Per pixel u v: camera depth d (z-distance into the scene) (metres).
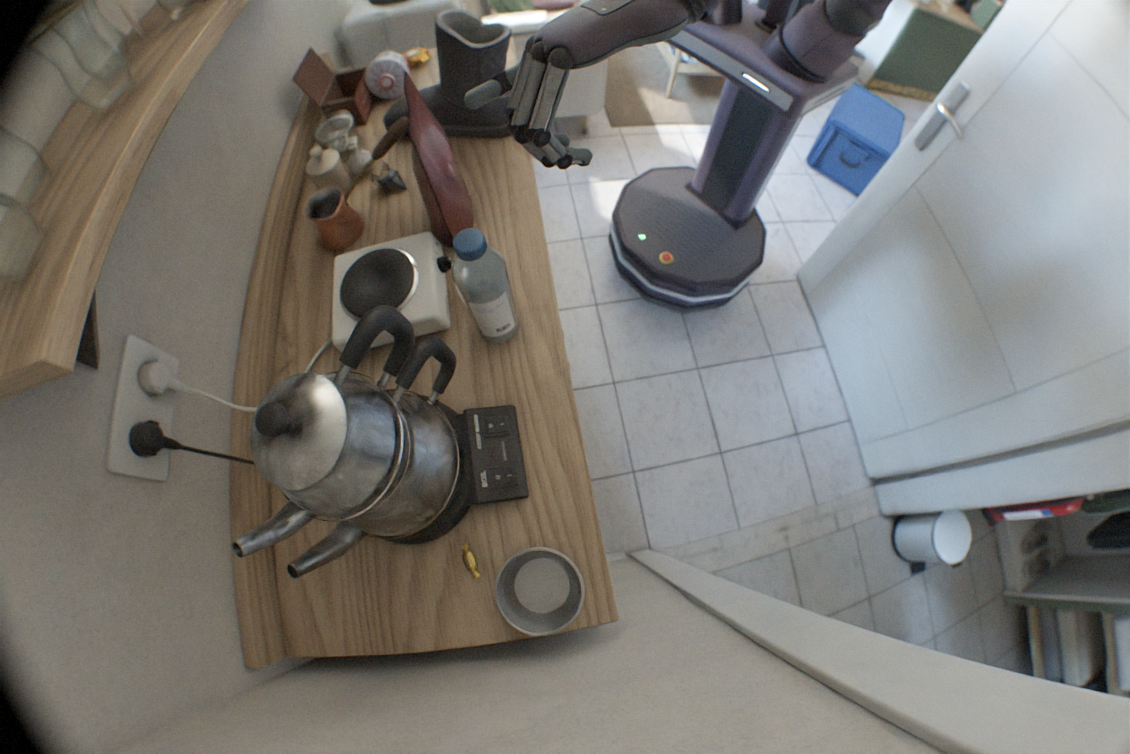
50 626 0.149
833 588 1.312
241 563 0.399
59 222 0.139
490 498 0.486
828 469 1.455
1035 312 0.706
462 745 0.253
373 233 0.630
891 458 1.303
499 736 0.266
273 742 0.234
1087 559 1.136
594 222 1.731
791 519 1.387
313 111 0.691
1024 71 0.548
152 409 0.314
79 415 0.226
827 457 1.470
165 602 0.280
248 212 0.525
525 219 0.654
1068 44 0.426
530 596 0.476
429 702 0.342
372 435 0.306
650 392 1.503
